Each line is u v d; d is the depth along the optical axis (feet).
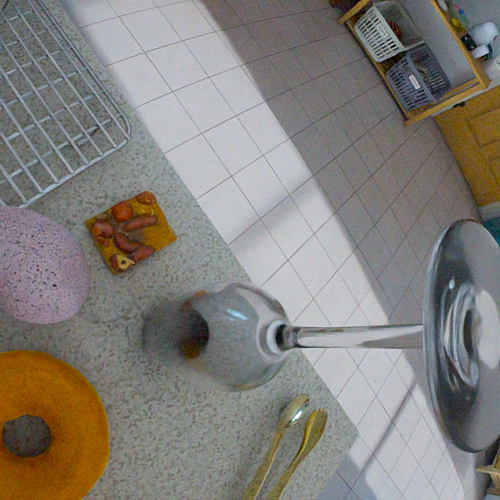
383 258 5.817
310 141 5.365
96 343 0.743
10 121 0.709
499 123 6.954
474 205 8.453
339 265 5.209
